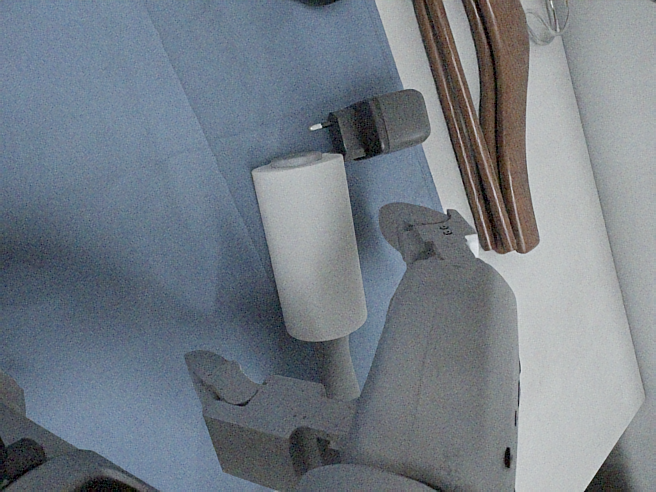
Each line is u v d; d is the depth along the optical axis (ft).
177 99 0.809
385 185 1.083
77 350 0.724
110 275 0.750
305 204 0.727
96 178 0.737
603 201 1.665
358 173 1.037
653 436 1.951
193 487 0.828
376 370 0.387
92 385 0.736
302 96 0.952
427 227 0.607
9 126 0.673
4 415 0.346
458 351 0.364
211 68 0.844
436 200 1.180
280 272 0.794
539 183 1.446
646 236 1.599
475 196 1.219
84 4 0.728
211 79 0.844
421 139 0.972
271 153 0.914
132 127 0.768
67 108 0.715
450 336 0.377
